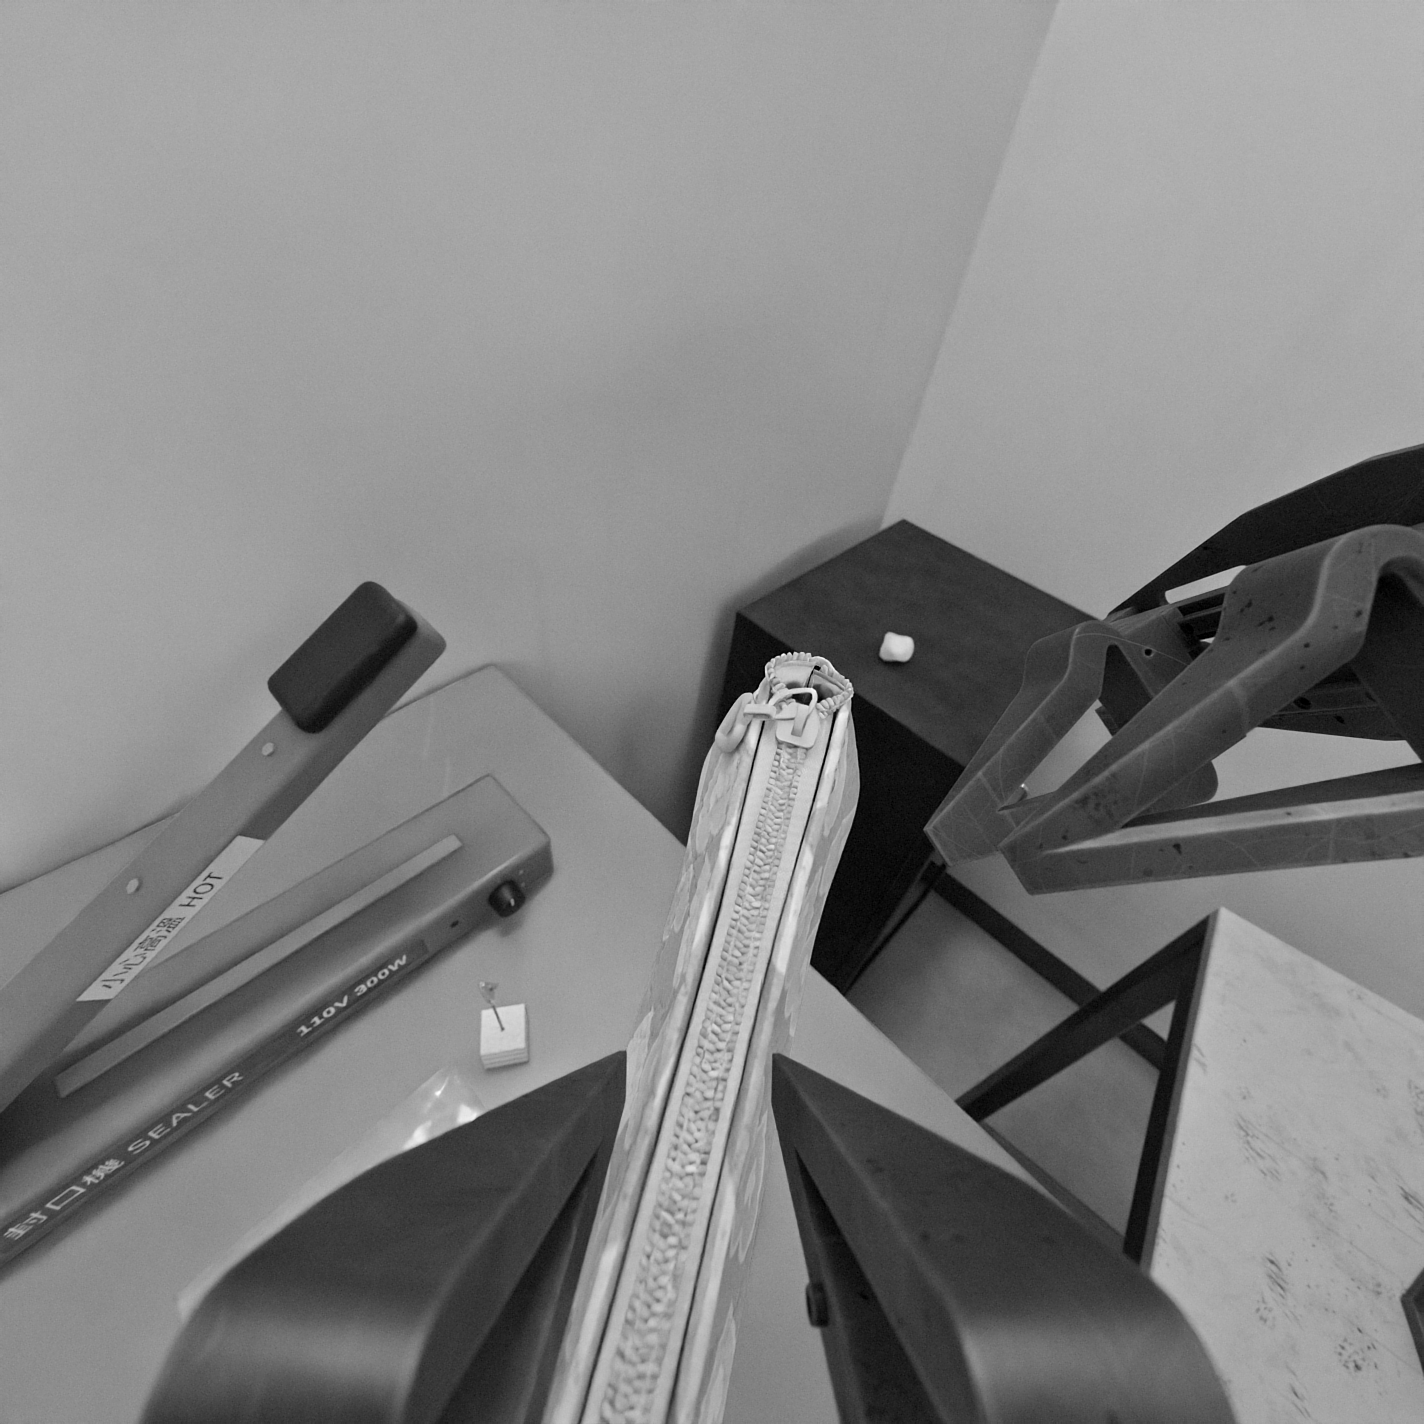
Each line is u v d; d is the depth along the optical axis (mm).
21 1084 290
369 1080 385
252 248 358
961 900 1435
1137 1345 53
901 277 797
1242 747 916
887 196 699
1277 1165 467
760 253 615
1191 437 804
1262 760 906
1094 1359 52
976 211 835
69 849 466
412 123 378
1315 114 642
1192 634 169
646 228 517
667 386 624
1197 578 185
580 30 413
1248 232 701
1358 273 664
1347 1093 508
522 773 555
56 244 311
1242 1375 389
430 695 606
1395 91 607
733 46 489
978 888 1391
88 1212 335
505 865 439
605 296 524
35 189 299
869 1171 77
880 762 772
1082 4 717
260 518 433
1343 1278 427
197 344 363
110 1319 311
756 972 120
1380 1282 428
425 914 408
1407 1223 453
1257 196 687
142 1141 331
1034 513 972
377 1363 51
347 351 416
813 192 621
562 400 549
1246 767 923
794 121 563
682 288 574
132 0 291
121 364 347
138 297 338
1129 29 701
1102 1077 1241
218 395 382
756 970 120
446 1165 76
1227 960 575
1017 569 1028
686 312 591
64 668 403
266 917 396
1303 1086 507
